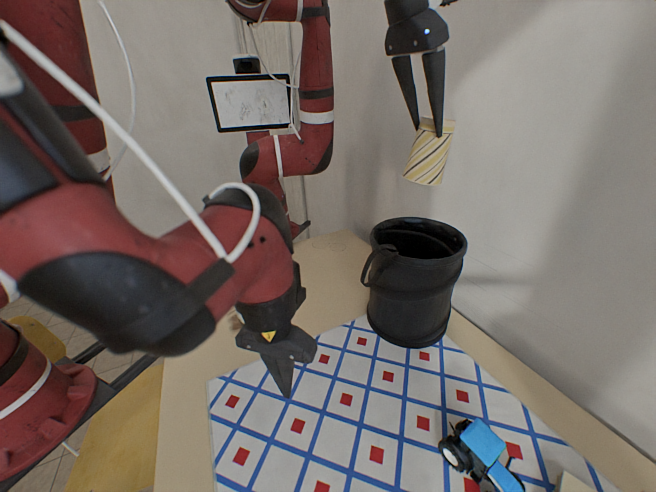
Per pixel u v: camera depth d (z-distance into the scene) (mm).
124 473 627
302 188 1621
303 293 428
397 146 773
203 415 470
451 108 581
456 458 367
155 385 831
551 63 402
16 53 264
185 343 174
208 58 2058
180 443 431
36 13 254
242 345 387
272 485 377
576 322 462
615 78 345
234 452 416
